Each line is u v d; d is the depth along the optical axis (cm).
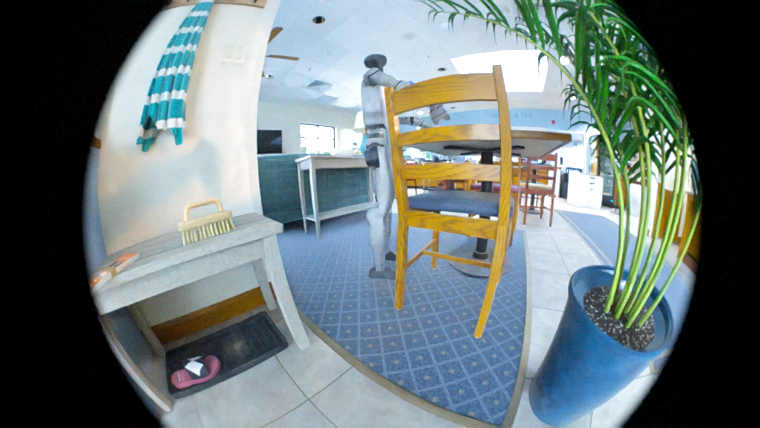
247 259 37.8
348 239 165.6
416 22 158.5
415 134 53.2
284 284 46.2
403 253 70.1
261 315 62.6
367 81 76.8
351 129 597.8
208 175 49.3
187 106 33.5
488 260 106.2
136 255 13.3
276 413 24.8
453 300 78.7
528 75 287.9
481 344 51.6
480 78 36.5
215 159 50.7
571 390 13.1
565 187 405.2
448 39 190.9
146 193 25.8
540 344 43.3
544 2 8.4
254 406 24.1
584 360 13.5
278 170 155.3
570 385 14.0
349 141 600.0
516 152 96.0
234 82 47.4
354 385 39.8
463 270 101.0
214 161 50.5
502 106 36.5
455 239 156.1
